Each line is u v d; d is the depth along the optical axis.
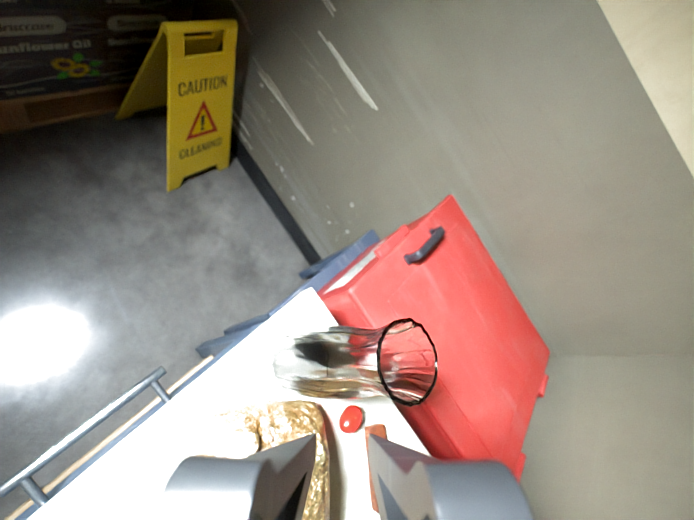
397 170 0.909
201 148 1.157
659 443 0.572
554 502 0.587
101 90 1.061
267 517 0.073
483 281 0.730
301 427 0.322
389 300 0.553
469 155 0.758
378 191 0.992
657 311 0.670
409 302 0.578
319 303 0.453
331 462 0.395
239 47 1.063
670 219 0.584
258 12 0.942
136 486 0.289
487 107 0.682
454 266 0.684
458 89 0.701
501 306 0.741
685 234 0.581
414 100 0.776
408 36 0.711
